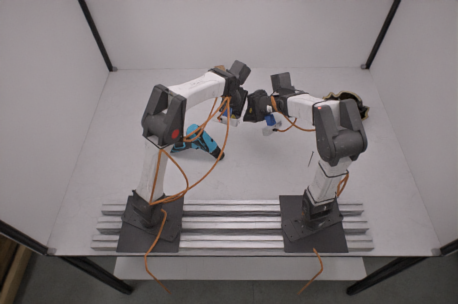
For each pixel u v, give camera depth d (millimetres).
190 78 1425
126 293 1618
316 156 1151
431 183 988
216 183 1090
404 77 1141
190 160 1151
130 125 1260
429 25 995
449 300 1588
